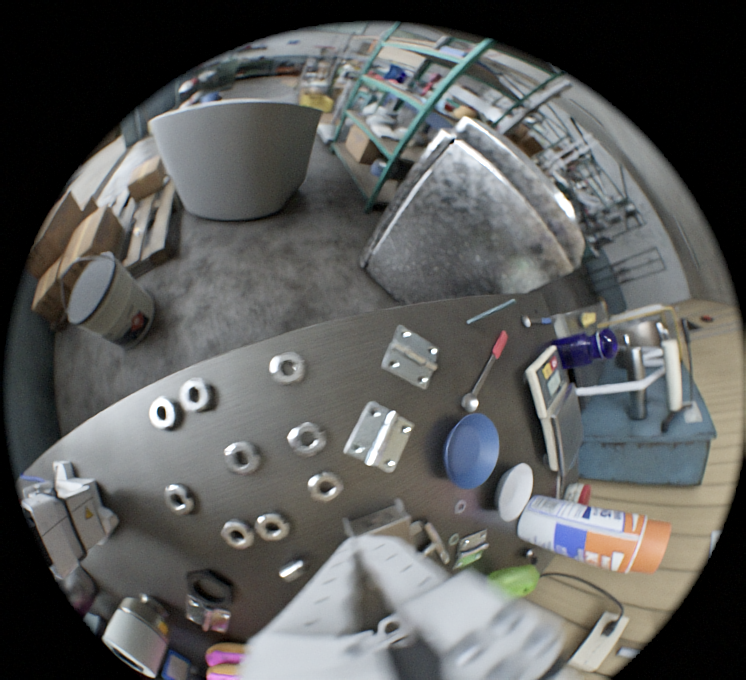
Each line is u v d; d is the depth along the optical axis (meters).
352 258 1.132
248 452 0.143
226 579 0.122
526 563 0.278
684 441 0.153
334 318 1.064
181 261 0.758
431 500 0.206
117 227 0.396
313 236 1.055
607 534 0.128
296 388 0.169
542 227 0.420
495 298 0.278
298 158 0.711
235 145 0.363
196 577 0.104
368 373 0.193
